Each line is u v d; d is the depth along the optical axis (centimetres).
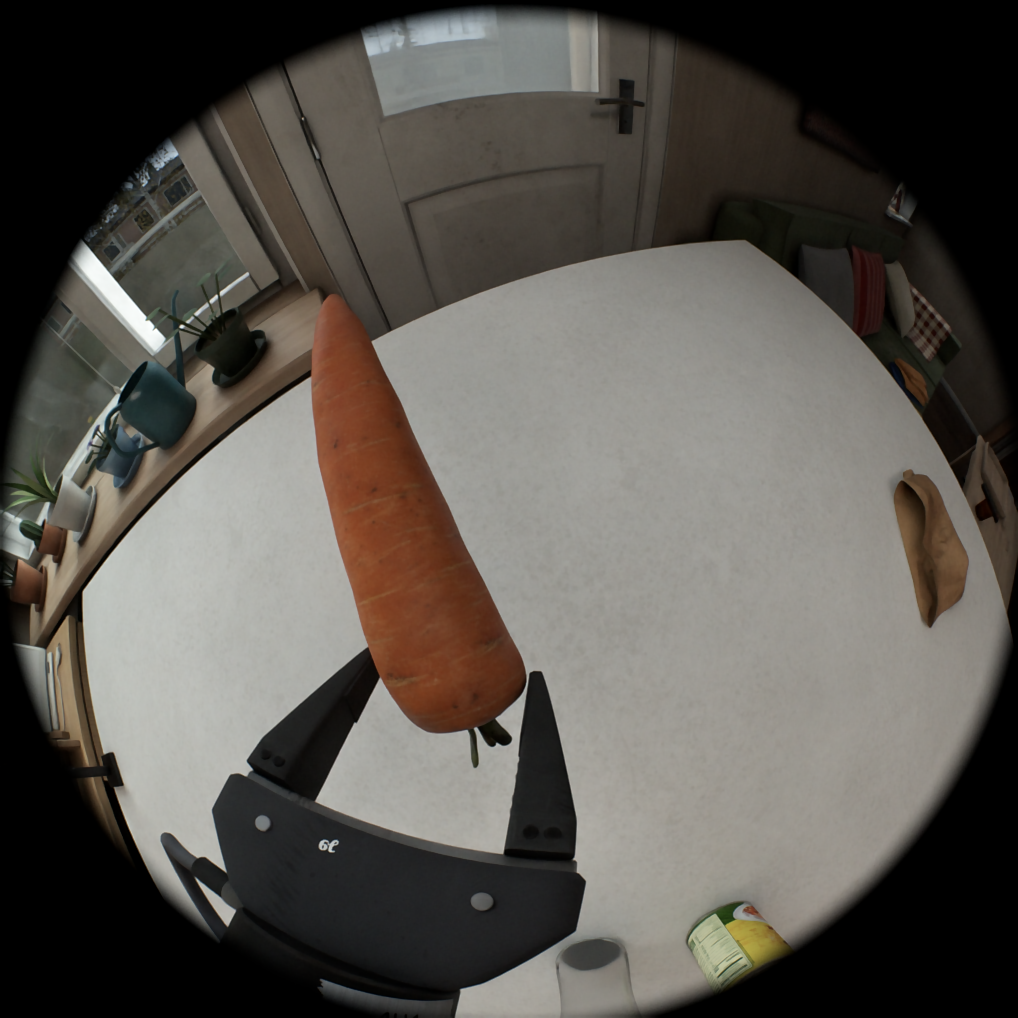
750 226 59.6
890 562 25.2
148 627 29.8
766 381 34.3
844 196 59.9
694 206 64.9
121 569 33.5
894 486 28.1
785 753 21.1
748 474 30.5
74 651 33.9
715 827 19.6
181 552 33.1
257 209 35.7
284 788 8.0
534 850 6.9
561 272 42.9
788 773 20.2
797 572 26.7
